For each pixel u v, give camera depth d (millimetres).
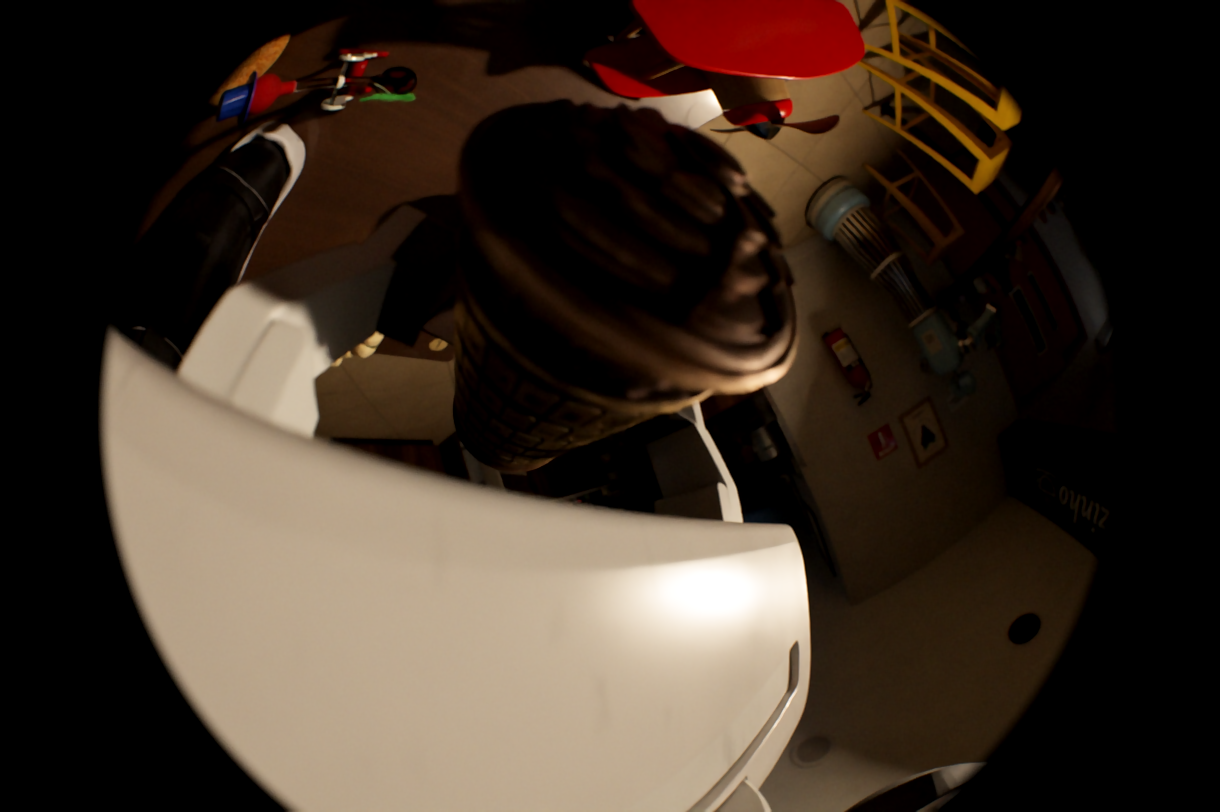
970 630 495
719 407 2083
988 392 1086
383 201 206
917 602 1035
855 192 1124
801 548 3031
